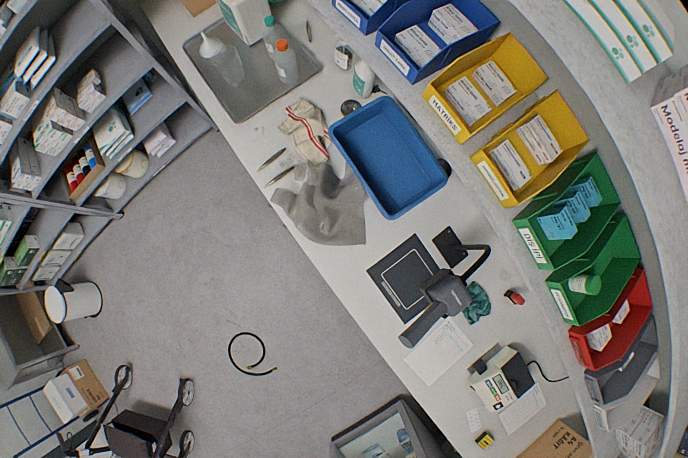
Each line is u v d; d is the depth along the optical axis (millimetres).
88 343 1776
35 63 542
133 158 1519
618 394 368
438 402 882
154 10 942
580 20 149
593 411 427
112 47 978
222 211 1811
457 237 896
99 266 1799
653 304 377
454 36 419
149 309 1788
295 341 1781
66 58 627
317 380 1771
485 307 875
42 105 817
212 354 1777
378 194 905
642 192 155
